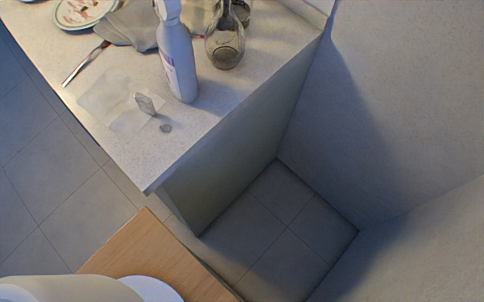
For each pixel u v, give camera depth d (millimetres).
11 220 1383
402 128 820
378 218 1263
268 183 1552
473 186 698
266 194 1529
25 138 1563
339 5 691
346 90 890
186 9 738
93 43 720
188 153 639
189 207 949
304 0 748
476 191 664
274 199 1522
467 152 687
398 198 1057
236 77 699
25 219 1393
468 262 498
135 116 645
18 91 1680
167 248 528
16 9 769
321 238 1459
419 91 690
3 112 1618
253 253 1416
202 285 508
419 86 680
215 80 692
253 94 700
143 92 669
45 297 180
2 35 1861
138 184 589
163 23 482
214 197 1129
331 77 898
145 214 548
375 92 807
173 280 507
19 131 1577
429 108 700
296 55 745
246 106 726
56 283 207
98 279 265
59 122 1613
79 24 722
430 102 685
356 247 1321
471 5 449
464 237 577
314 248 1439
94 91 664
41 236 1370
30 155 1527
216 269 1378
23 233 1365
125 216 1443
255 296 1341
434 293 532
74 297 201
